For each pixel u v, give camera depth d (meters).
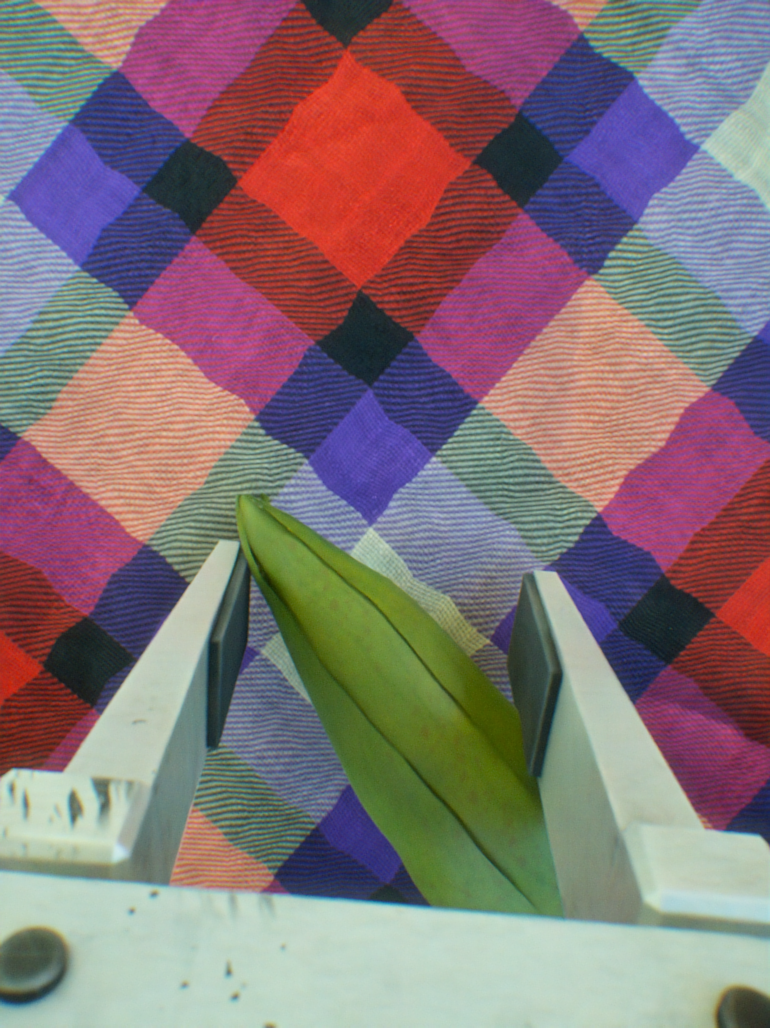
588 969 0.077
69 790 0.094
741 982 0.077
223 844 0.179
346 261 0.170
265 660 0.175
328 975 0.074
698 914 0.089
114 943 0.074
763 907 0.090
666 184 0.169
